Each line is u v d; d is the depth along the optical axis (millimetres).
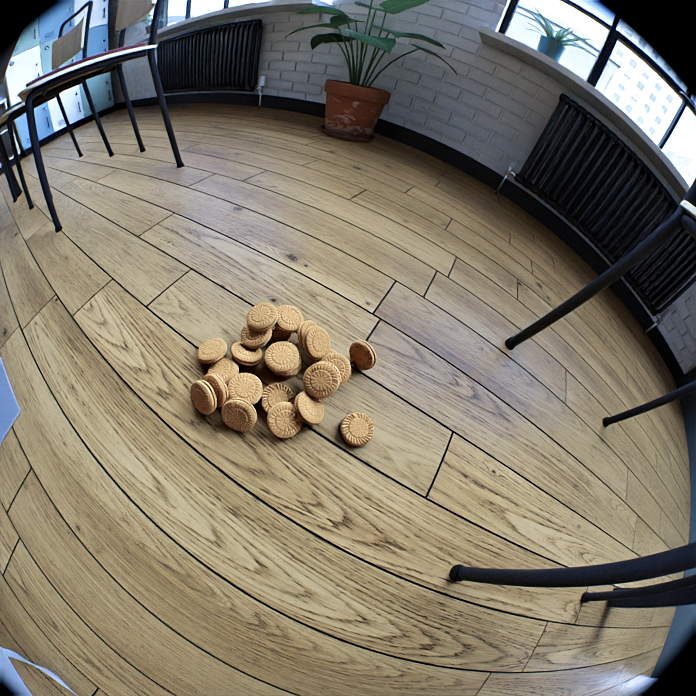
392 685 183
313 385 339
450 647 217
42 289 366
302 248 515
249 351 363
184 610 207
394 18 530
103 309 375
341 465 335
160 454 296
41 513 202
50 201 376
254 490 301
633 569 70
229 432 329
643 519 336
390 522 307
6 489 190
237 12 560
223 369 346
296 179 673
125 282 409
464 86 726
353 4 509
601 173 570
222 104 1315
